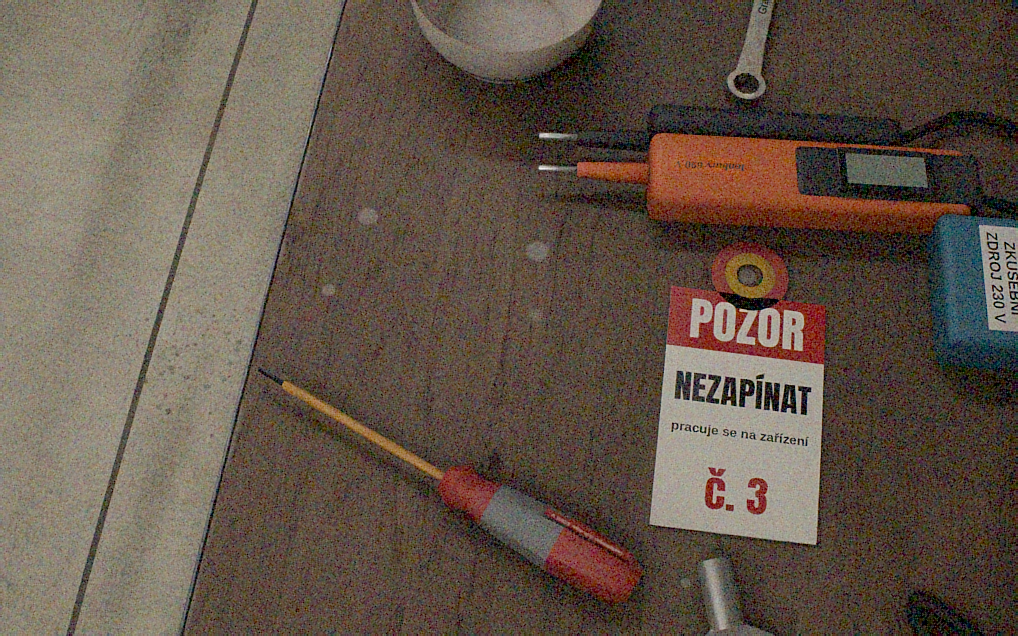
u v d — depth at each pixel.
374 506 0.638
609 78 0.749
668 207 0.690
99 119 1.814
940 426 0.650
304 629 0.611
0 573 1.525
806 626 0.606
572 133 0.732
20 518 1.556
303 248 0.703
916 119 0.733
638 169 0.700
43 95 1.834
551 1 0.767
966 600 0.609
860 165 0.684
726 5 0.772
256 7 1.896
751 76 0.741
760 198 0.682
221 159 1.780
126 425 1.609
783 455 0.643
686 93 0.743
